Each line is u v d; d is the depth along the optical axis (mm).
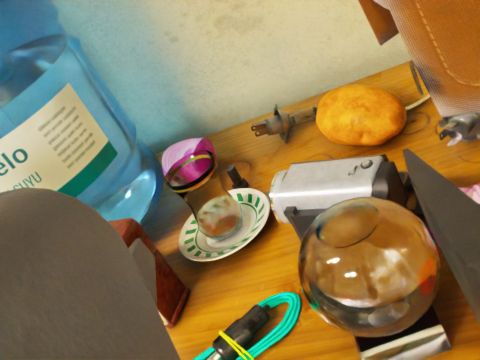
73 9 809
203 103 876
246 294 590
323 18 782
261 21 793
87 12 809
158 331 57
